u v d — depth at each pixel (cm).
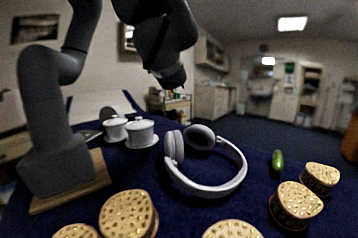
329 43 102.1
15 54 35.5
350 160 47.6
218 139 27.8
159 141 36.1
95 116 70.7
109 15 94.4
